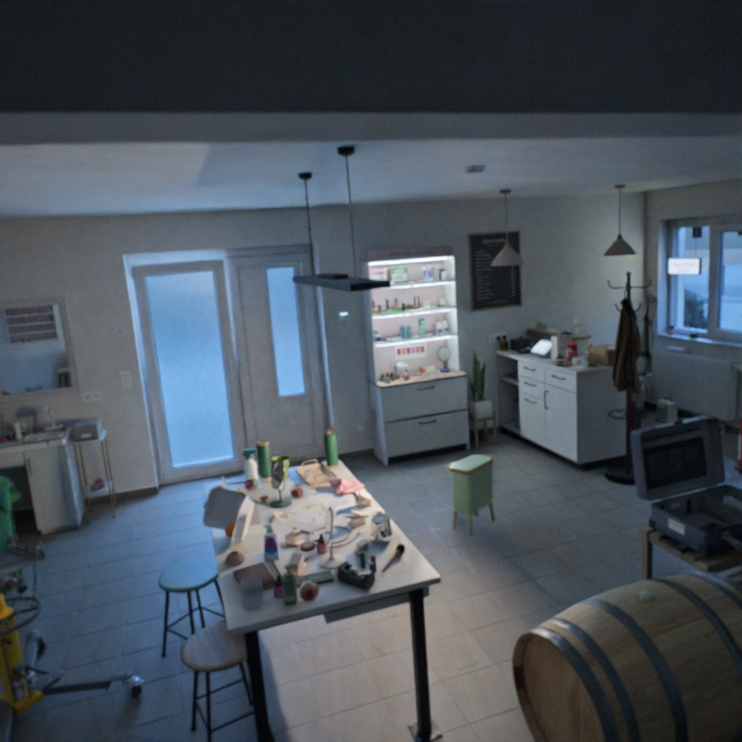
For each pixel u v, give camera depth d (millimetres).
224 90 449
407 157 2933
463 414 6195
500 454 6123
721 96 593
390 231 6077
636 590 2532
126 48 424
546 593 3697
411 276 6201
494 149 2868
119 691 3106
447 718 2782
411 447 6063
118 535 4893
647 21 554
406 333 6143
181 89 439
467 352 6562
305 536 2967
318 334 6207
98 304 5325
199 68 441
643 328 5109
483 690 2939
